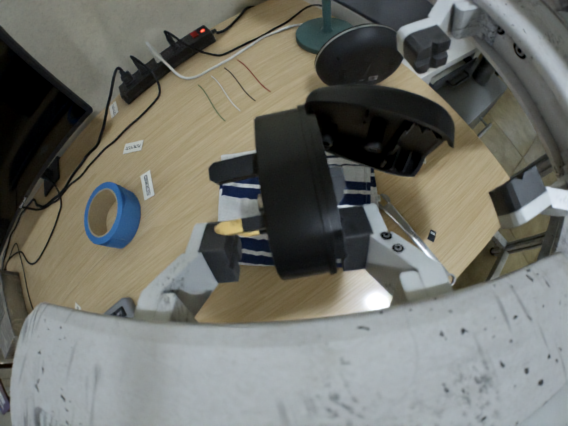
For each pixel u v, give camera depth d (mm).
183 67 444
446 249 302
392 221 322
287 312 310
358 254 83
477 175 320
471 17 65
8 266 410
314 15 442
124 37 382
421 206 321
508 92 1130
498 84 505
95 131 442
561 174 61
